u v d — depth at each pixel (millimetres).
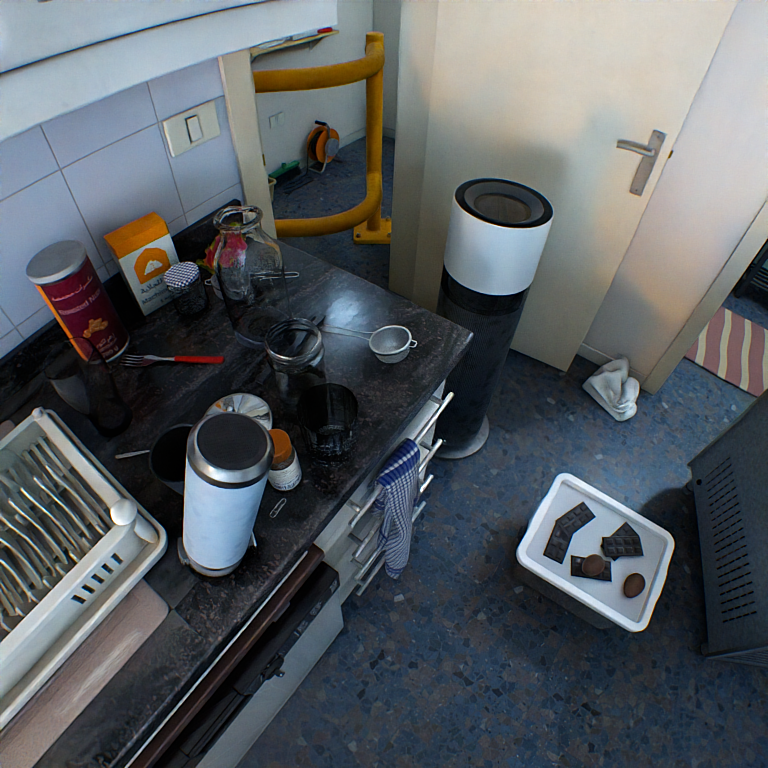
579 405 1833
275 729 1121
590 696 1176
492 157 1415
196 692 509
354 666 1238
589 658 1245
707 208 1263
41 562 526
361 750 1096
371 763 1076
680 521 1517
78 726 421
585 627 1304
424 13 1207
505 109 1272
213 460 371
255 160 940
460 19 1127
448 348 786
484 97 1275
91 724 424
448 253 1086
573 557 1240
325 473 637
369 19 2726
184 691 473
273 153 2752
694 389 1904
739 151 1097
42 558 529
